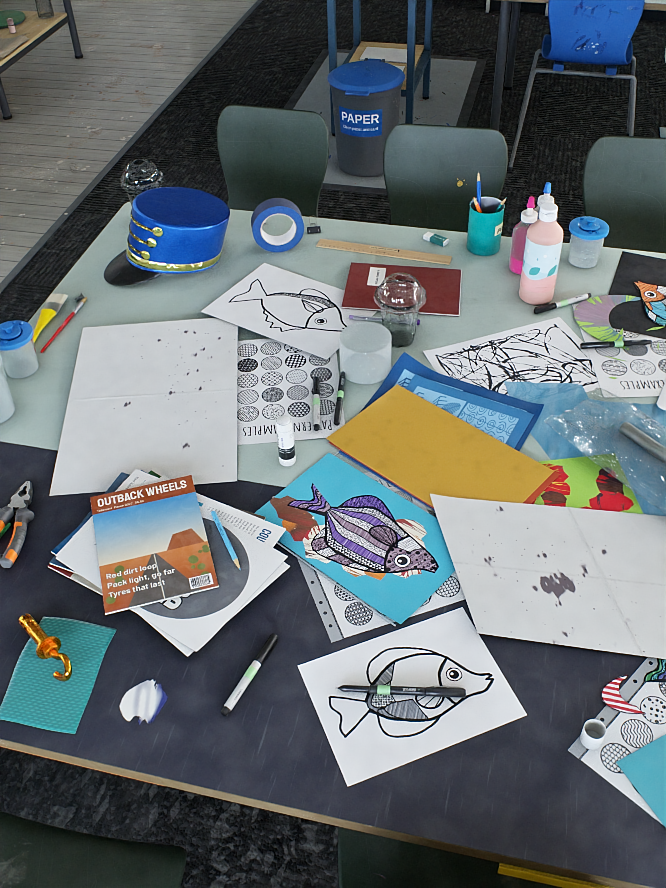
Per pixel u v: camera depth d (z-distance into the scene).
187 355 1.732
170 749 1.151
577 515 1.413
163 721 1.180
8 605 1.324
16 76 4.493
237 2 5.218
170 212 1.882
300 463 1.523
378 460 1.517
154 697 1.206
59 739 1.164
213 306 1.838
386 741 1.151
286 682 1.218
